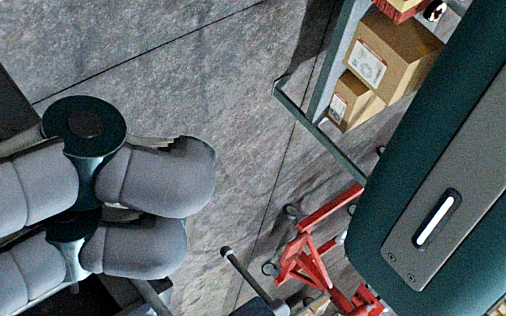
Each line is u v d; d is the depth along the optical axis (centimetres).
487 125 24.3
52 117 11.5
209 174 12.1
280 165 354.1
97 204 12.3
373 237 32.2
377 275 34.0
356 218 33.0
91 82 202.9
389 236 30.9
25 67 178.8
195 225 336.8
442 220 27.6
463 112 25.1
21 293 11.8
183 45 221.1
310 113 273.4
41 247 11.9
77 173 11.4
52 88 192.7
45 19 171.1
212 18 220.8
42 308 100.5
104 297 103.4
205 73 242.4
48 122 11.4
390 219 30.4
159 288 96.8
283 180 373.0
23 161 10.7
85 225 12.4
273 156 339.2
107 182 11.6
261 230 409.9
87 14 180.5
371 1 231.6
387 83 238.7
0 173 10.4
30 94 188.0
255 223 393.6
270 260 469.9
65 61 188.2
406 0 216.5
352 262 35.9
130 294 96.0
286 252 402.2
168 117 247.2
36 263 11.9
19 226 10.9
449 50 25.0
